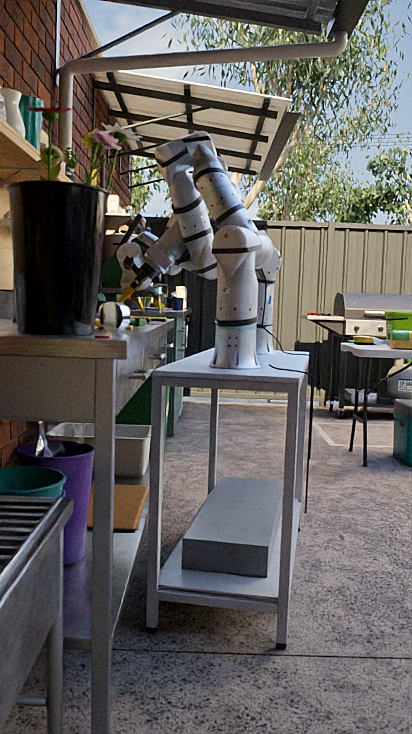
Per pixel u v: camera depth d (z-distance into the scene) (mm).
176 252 2327
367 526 2953
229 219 2021
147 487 2587
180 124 4800
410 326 4262
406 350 3915
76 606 1575
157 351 2500
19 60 2574
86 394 1348
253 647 1872
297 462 2825
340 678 1725
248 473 3823
